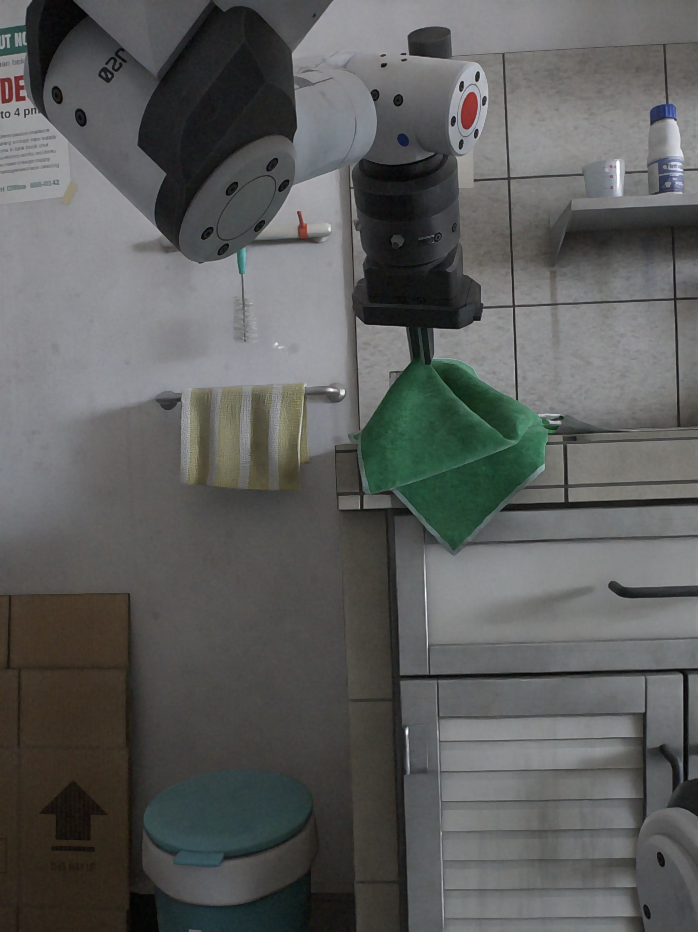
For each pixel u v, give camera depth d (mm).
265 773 1039
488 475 715
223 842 865
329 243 1184
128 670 1211
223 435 1133
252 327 1199
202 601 1226
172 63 308
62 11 333
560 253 1150
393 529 761
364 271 670
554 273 1152
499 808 753
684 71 1123
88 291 1217
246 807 933
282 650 1220
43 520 1240
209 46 303
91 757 1185
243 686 1227
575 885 747
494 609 744
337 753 1221
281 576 1214
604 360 1152
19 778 1191
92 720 1193
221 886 851
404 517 739
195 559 1224
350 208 1173
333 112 466
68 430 1230
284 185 382
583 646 732
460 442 698
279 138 351
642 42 1133
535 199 1149
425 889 755
